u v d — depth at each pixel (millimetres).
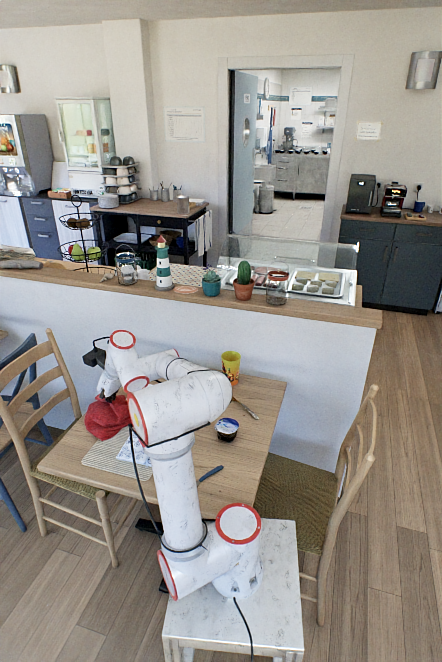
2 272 1963
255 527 1014
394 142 3685
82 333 2006
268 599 1064
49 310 1999
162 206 4095
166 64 3939
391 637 1532
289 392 1802
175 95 4047
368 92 3567
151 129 4181
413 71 3343
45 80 4360
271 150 7868
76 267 2604
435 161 3659
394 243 3609
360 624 1570
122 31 3767
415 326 3704
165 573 974
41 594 1659
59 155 4723
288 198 8750
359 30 3385
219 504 1183
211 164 4259
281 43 3587
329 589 1684
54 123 4558
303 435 1894
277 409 1554
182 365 1069
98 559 1790
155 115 4194
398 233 3561
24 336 2140
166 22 3772
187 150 4264
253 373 1812
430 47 3301
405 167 3751
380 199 3939
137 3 3147
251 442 1401
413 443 2418
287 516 1479
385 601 1644
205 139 4159
